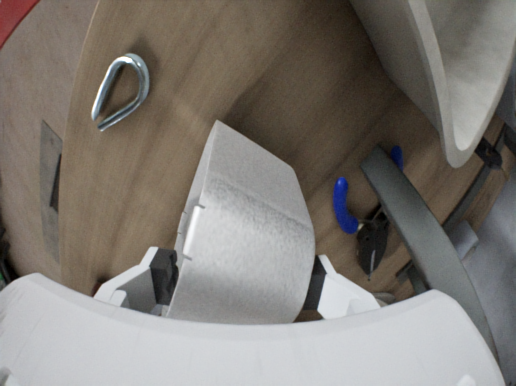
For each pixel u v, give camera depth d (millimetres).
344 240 200
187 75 115
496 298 154
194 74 115
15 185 1041
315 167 154
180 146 138
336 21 101
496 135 132
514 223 146
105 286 63
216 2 94
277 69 117
